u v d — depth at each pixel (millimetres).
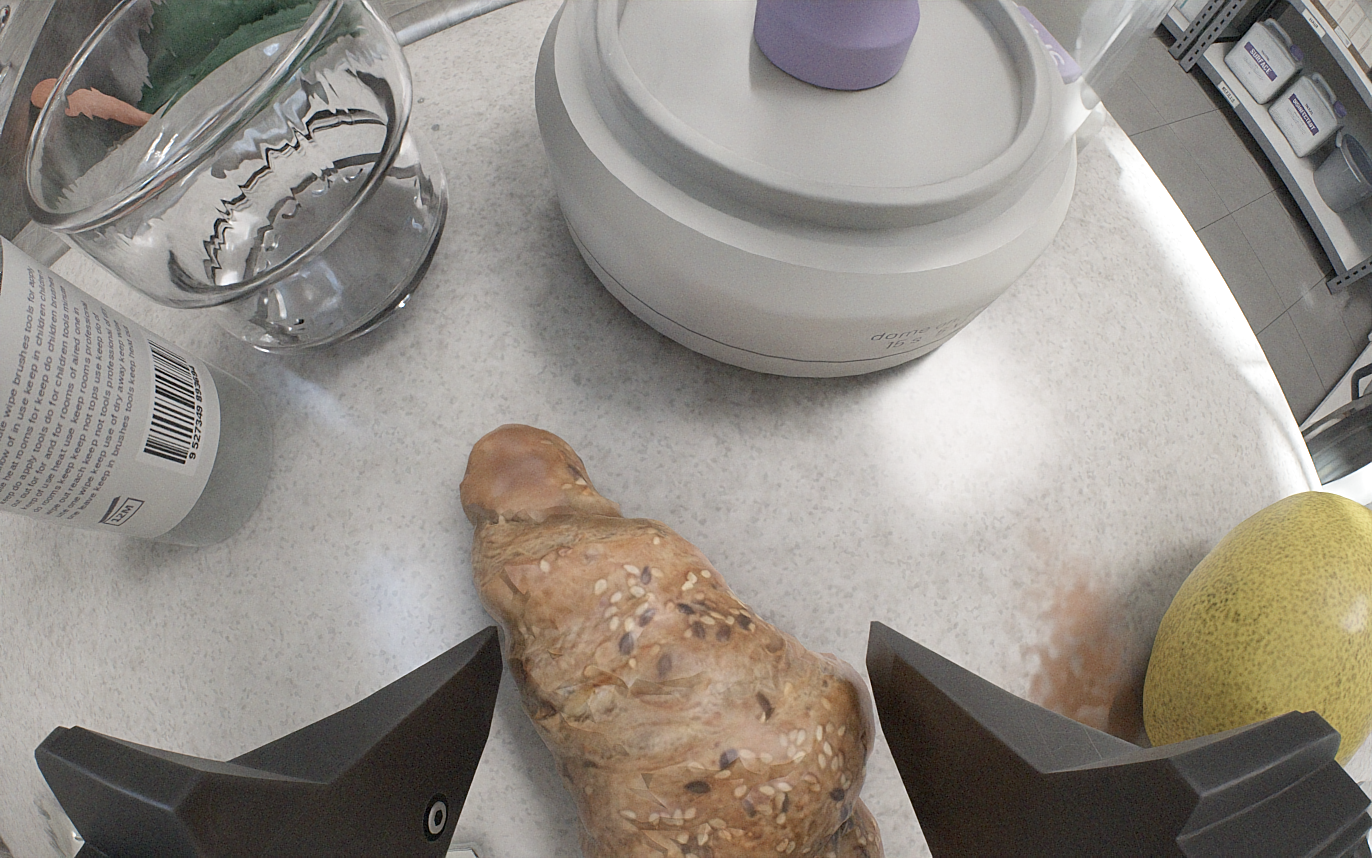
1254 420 163
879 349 133
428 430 153
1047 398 161
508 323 160
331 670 137
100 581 137
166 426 107
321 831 59
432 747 87
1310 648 84
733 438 155
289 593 141
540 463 125
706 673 102
